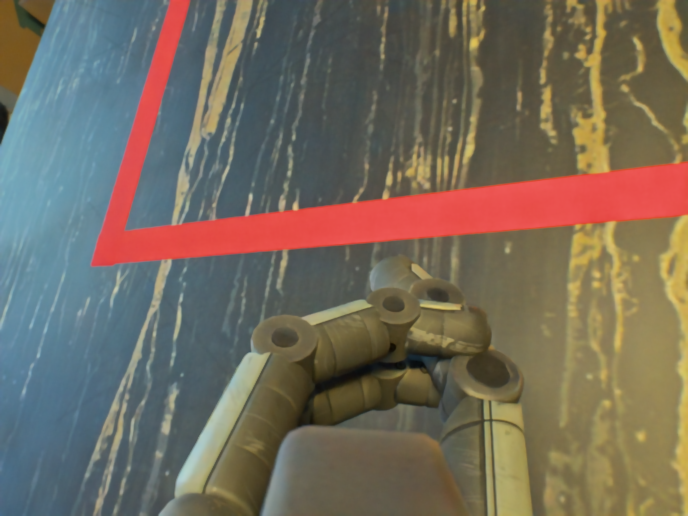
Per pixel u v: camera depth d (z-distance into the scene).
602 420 0.279
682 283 0.284
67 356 0.490
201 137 0.512
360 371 0.162
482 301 0.330
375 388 0.161
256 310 0.408
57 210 0.582
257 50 0.520
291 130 0.460
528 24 0.386
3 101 2.024
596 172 0.326
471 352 0.151
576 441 0.281
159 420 0.414
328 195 0.416
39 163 0.635
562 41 0.369
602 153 0.328
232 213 0.457
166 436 0.405
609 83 0.342
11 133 0.695
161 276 0.470
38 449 0.464
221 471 0.107
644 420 0.270
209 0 0.590
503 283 0.328
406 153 0.396
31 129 0.674
